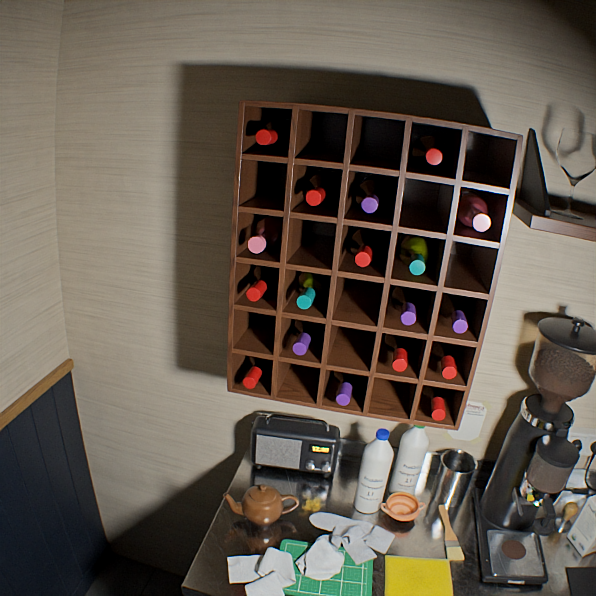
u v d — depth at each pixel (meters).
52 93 1.242
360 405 1.113
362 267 1.017
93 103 1.252
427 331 1.005
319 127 1.138
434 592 1.014
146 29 1.147
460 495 1.300
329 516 1.258
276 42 1.108
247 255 1.026
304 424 1.407
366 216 0.983
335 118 1.142
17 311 1.288
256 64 1.138
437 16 1.008
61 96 1.260
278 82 1.145
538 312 1.223
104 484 1.815
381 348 1.156
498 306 1.241
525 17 0.959
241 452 1.588
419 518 1.268
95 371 1.596
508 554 1.093
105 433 1.698
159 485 1.738
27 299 1.329
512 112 1.058
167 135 1.249
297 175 0.972
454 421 1.068
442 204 1.049
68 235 1.424
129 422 1.648
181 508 1.762
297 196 1.007
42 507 1.453
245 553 1.112
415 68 1.069
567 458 0.966
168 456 1.668
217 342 1.449
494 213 0.969
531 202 1.012
